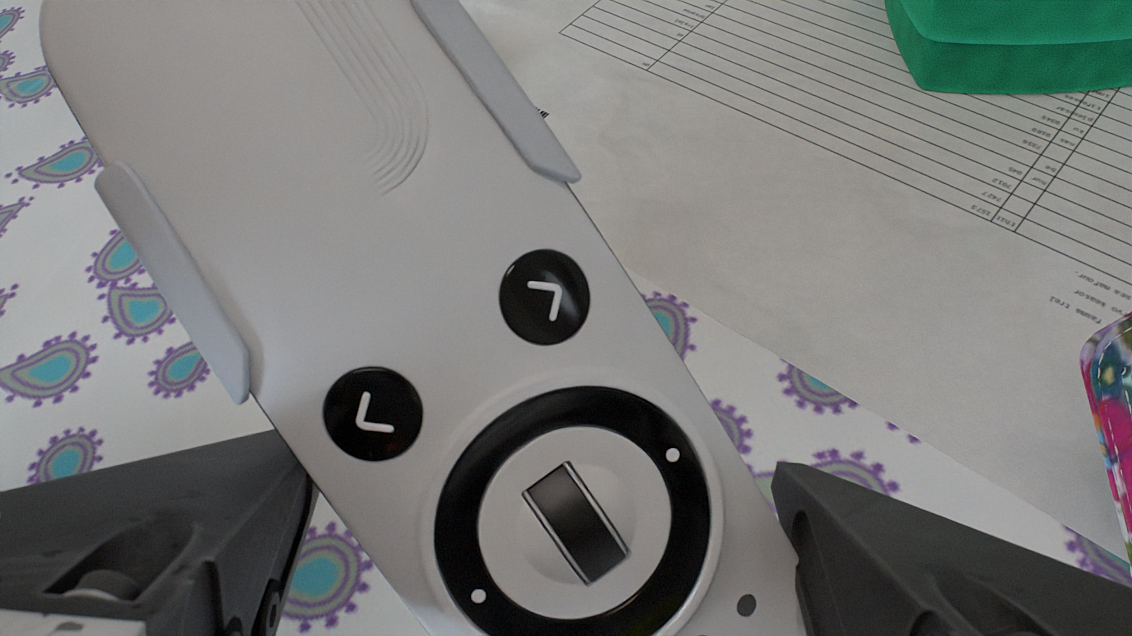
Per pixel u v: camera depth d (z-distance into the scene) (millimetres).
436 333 103
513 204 106
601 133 357
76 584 75
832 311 289
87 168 396
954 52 326
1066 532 234
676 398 113
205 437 296
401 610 249
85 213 377
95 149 100
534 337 106
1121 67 321
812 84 356
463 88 105
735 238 314
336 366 102
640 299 113
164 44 97
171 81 97
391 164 102
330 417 103
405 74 103
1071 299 278
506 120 106
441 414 104
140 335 329
